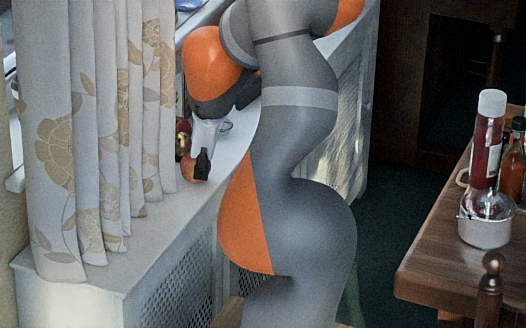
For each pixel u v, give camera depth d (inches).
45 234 97.27
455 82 181.87
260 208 85.86
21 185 98.13
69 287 101.13
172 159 109.29
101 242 100.38
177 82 117.56
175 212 108.28
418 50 157.36
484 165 105.85
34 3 88.13
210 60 100.07
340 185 154.26
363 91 152.82
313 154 138.84
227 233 86.88
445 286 97.18
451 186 108.81
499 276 81.95
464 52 182.75
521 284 97.10
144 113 105.05
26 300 103.72
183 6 125.91
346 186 155.05
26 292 103.28
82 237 100.47
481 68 193.95
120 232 102.22
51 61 89.92
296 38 86.99
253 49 94.50
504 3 150.11
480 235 100.30
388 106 162.72
